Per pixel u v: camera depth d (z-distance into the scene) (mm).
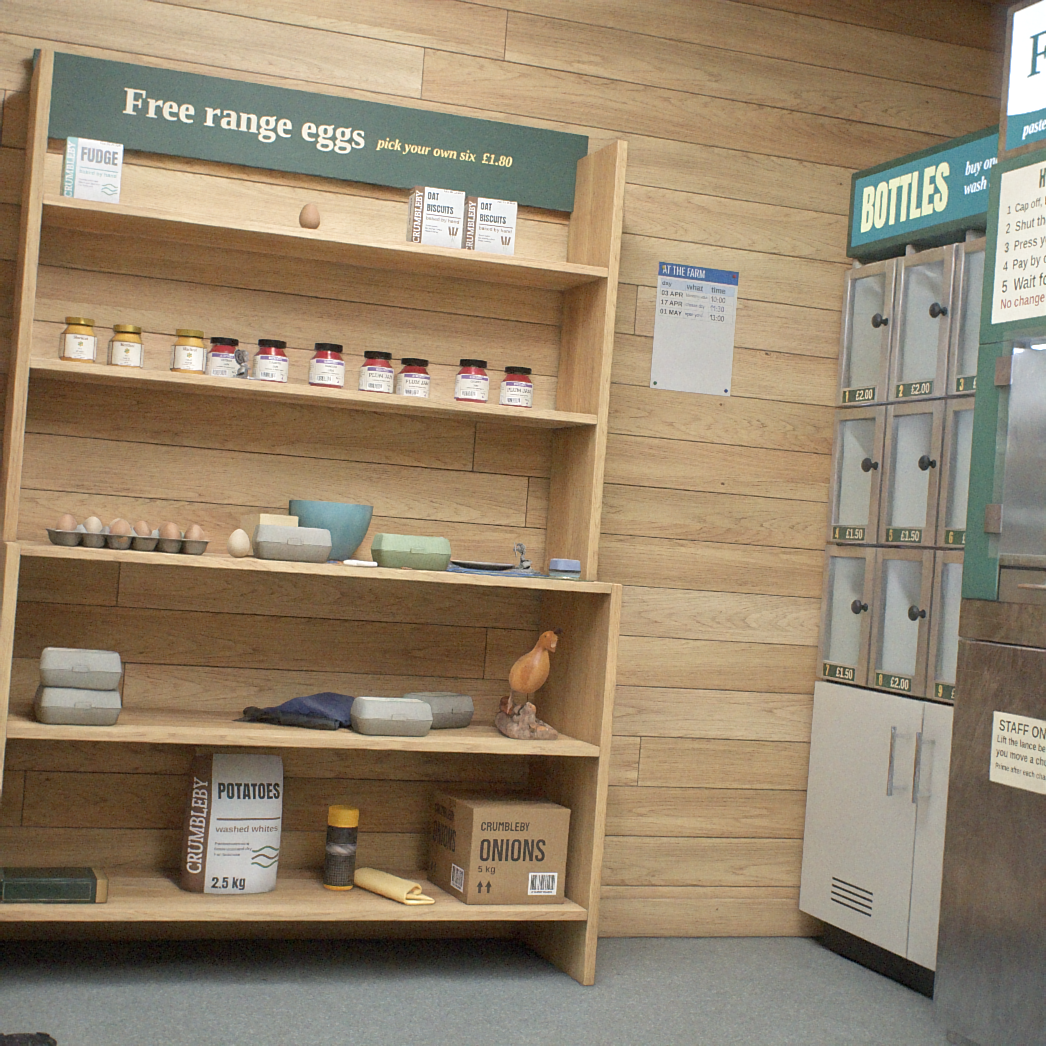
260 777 3608
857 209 4209
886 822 3887
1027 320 3063
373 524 3950
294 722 3611
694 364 4207
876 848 3918
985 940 3043
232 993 3400
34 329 3700
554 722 3928
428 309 3988
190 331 3576
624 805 4160
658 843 4192
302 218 3623
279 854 3887
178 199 3797
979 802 3090
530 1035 3261
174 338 3798
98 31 3738
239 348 3845
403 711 3584
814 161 4313
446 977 3647
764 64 4263
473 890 3634
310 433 3900
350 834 3678
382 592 3959
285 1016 3267
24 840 3705
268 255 3865
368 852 3954
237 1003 3332
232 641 3847
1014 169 3133
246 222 3561
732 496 4247
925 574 3811
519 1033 3269
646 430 4170
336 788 3927
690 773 4217
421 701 3635
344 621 3930
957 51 4444
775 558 4288
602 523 4134
